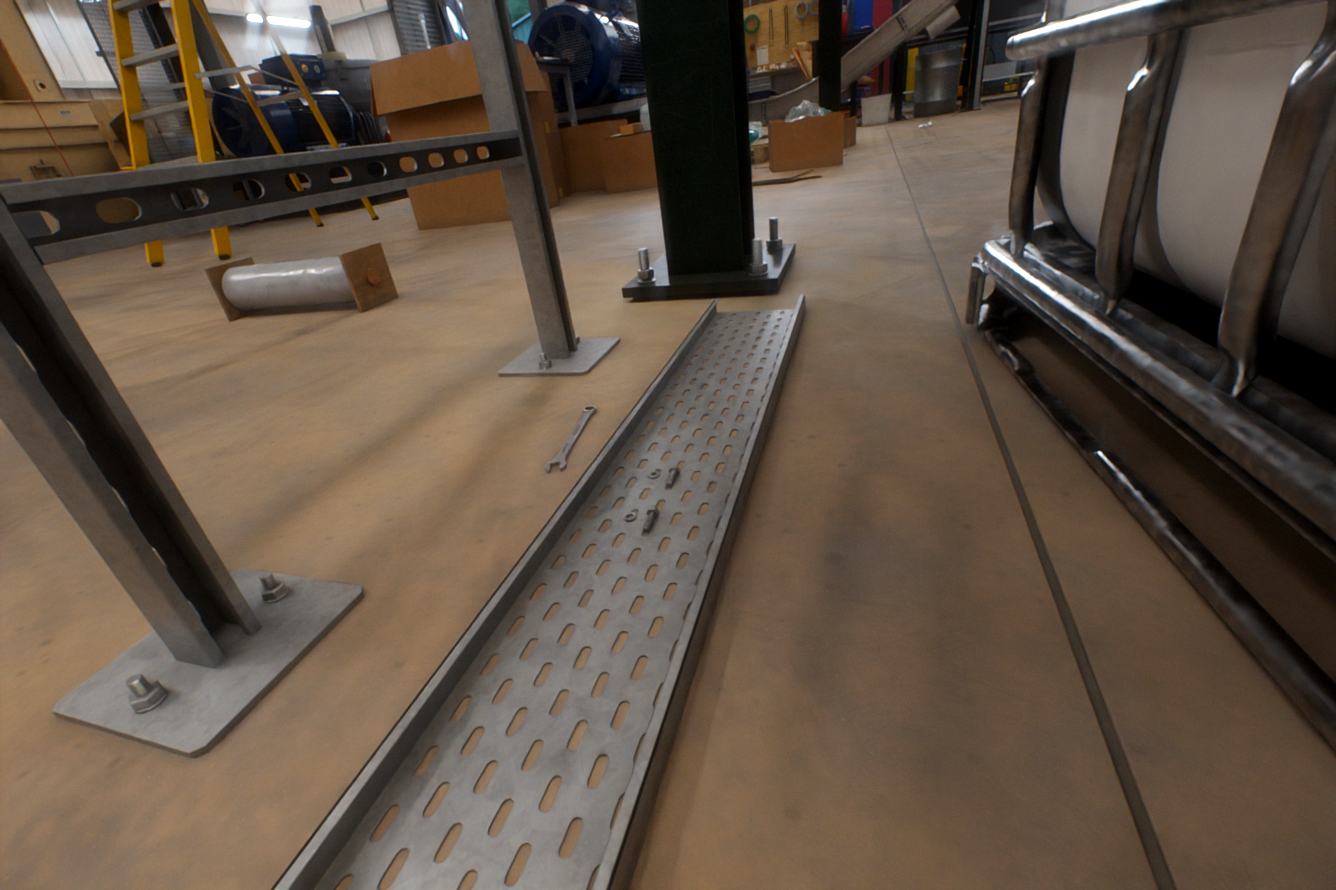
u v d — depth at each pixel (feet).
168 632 1.364
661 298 3.845
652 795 0.971
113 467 1.291
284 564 1.761
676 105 3.409
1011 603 1.250
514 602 1.464
